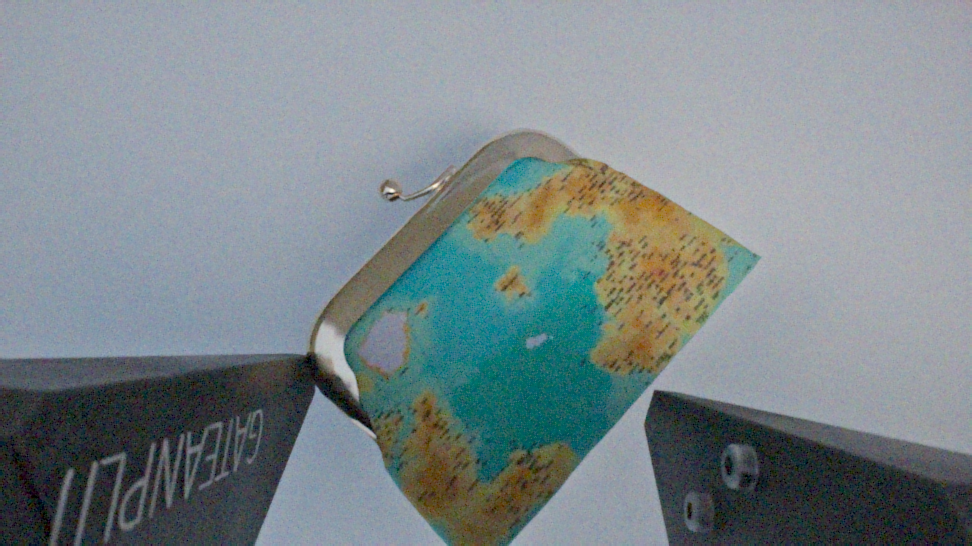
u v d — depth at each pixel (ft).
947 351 0.621
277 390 0.397
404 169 0.606
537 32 0.591
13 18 0.593
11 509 0.175
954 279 0.613
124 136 0.604
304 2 0.589
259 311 0.622
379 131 0.602
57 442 0.190
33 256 0.618
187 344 0.627
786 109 0.597
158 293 0.621
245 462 0.352
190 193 0.610
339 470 0.640
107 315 0.624
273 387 0.389
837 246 0.611
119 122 0.603
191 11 0.591
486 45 0.592
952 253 0.610
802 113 0.597
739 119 0.598
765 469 0.283
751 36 0.589
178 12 0.591
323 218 0.612
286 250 0.615
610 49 0.592
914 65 0.591
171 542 0.271
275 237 0.614
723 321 0.620
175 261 0.617
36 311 0.624
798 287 0.615
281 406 0.409
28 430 0.177
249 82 0.598
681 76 0.594
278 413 0.404
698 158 0.602
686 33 0.590
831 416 0.630
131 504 0.235
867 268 0.613
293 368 0.427
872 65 0.591
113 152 0.606
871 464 0.209
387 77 0.596
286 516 0.646
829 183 0.604
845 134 0.599
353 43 0.593
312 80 0.597
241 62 0.596
